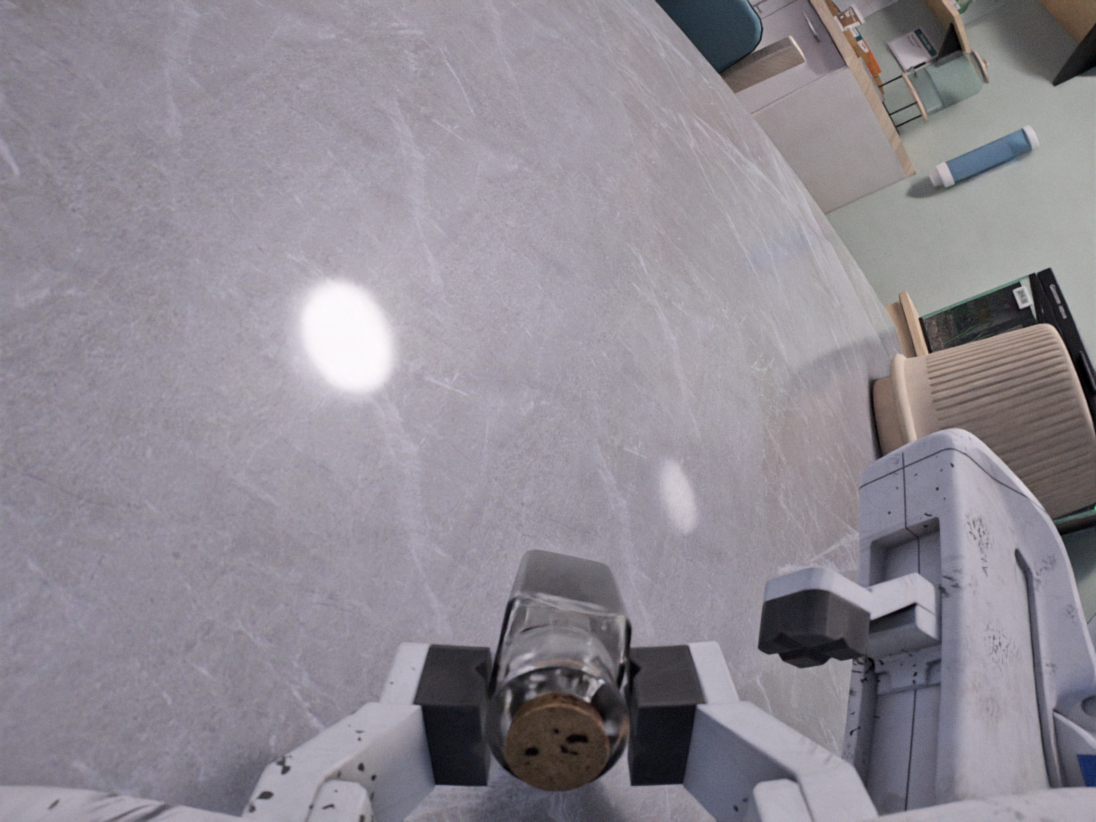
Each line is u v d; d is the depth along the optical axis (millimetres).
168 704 111
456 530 191
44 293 115
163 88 151
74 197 125
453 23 278
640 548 259
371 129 214
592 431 259
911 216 1928
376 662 155
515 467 219
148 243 139
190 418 138
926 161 1942
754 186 591
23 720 89
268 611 138
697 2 660
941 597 133
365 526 167
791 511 400
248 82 176
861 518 170
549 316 261
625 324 306
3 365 104
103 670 103
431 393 200
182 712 113
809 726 337
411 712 79
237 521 140
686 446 315
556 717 64
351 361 180
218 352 148
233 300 156
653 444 292
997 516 153
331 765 67
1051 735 127
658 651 94
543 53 339
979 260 1699
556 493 231
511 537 207
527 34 333
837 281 765
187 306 144
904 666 133
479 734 83
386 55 233
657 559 266
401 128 227
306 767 66
